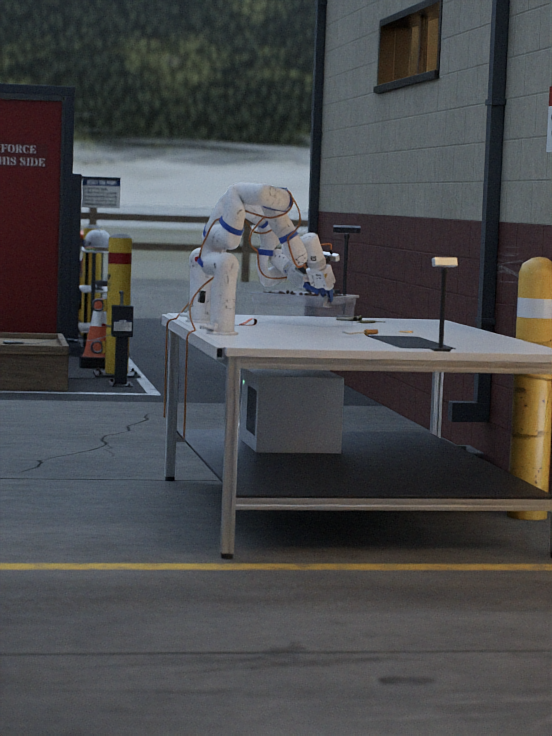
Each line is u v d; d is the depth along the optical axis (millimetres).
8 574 5805
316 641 5064
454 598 5689
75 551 6220
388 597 5668
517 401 7176
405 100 10715
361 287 11858
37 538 6430
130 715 4275
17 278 14041
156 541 6454
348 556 6307
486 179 8695
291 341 6463
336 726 4246
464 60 9401
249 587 5741
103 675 4623
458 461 7174
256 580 5851
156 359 13744
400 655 4940
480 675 4759
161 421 9933
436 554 6401
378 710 4394
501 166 8675
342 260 12508
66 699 4391
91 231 14422
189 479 7911
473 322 9125
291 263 7200
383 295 11198
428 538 6706
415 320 7924
